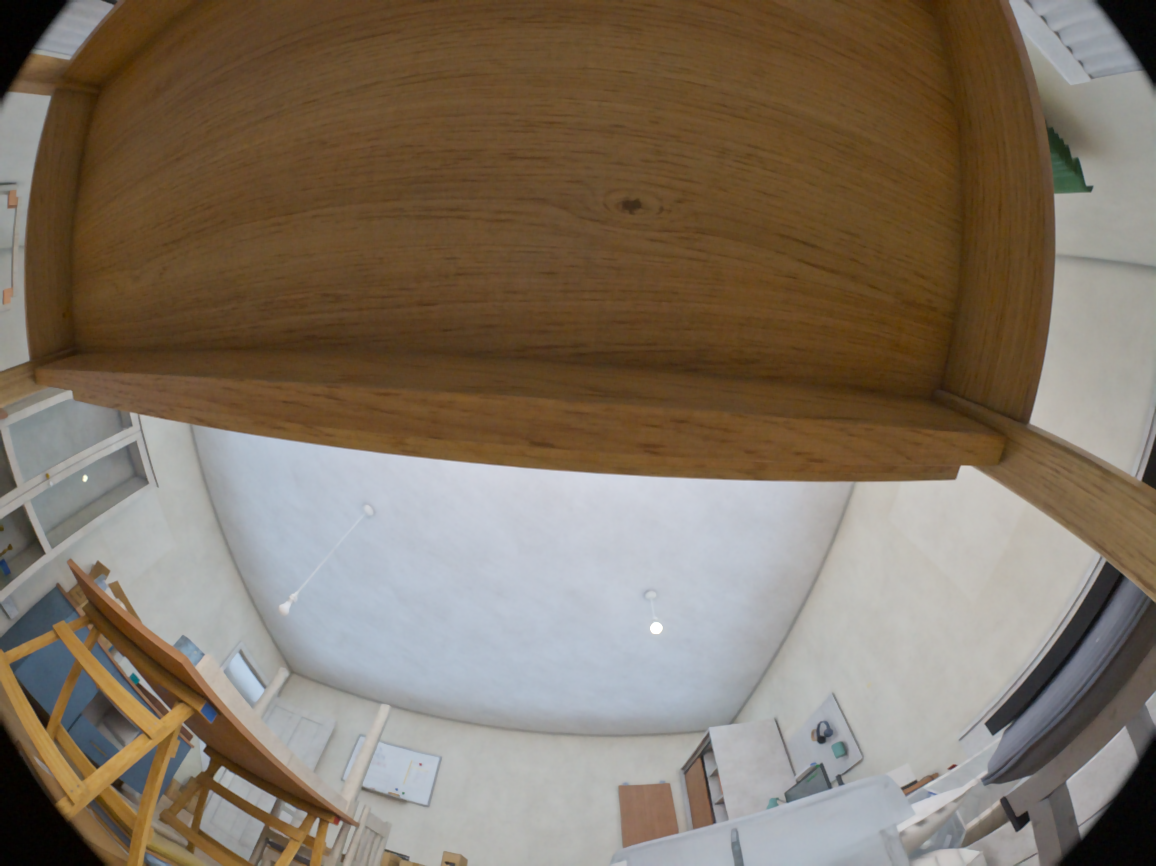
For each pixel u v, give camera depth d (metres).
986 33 0.067
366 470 2.153
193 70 0.116
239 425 0.206
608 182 0.164
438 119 0.153
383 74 0.141
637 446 0.130
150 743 0.265
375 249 0.174
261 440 2.114
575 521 2.225
